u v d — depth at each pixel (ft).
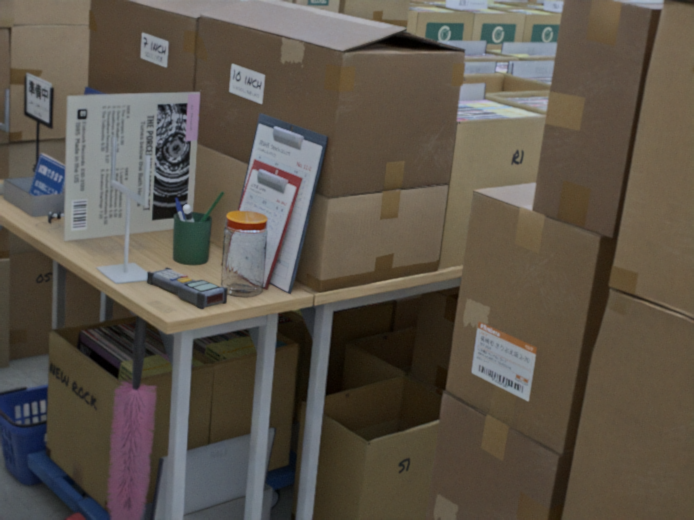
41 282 11.760
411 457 8.847
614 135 5.151
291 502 9.646
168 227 8.401
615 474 4.628
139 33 8.806
